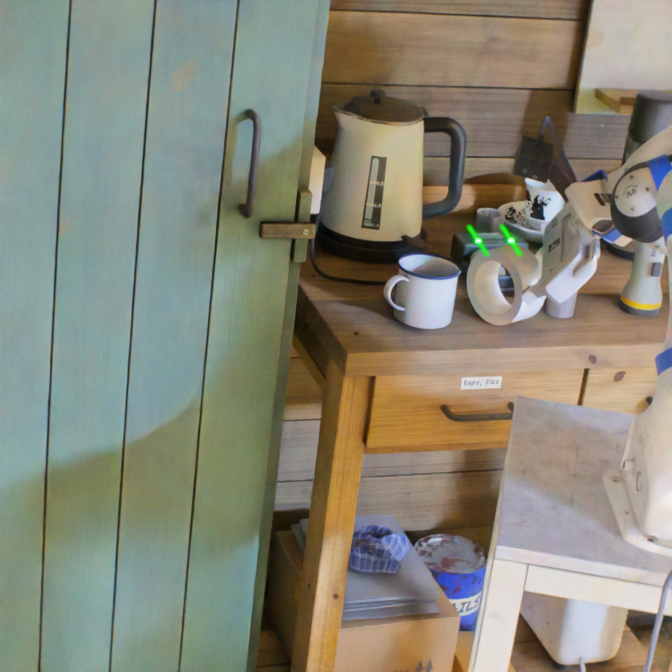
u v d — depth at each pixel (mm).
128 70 2121
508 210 2779
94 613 2455
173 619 2501
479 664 1907
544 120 2254
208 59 2146
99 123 2139
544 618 2913
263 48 2163
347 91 2661
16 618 2419
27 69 2080
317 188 2363
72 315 2242
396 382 2315
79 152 2148
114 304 2254
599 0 2696
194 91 2159
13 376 2254
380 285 2481
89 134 2142
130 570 2442
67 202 2172
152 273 2251
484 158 2786
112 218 2200
